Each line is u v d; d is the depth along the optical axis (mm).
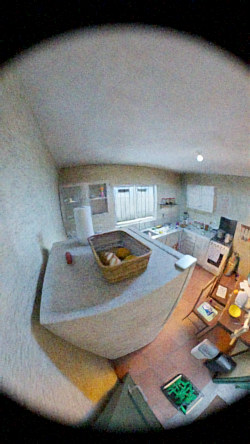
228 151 637
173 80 127
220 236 1977
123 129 688
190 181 2745
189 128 526
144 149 1219
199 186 2263
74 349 278
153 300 330
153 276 368
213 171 1753
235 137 353
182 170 2416
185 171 2484
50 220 873
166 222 3236
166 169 2562
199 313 923
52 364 93
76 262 463
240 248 1610
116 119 524
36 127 311
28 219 389
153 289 310
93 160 1605
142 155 1499
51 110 262
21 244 288
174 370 422
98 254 523
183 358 555
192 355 549
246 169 839
